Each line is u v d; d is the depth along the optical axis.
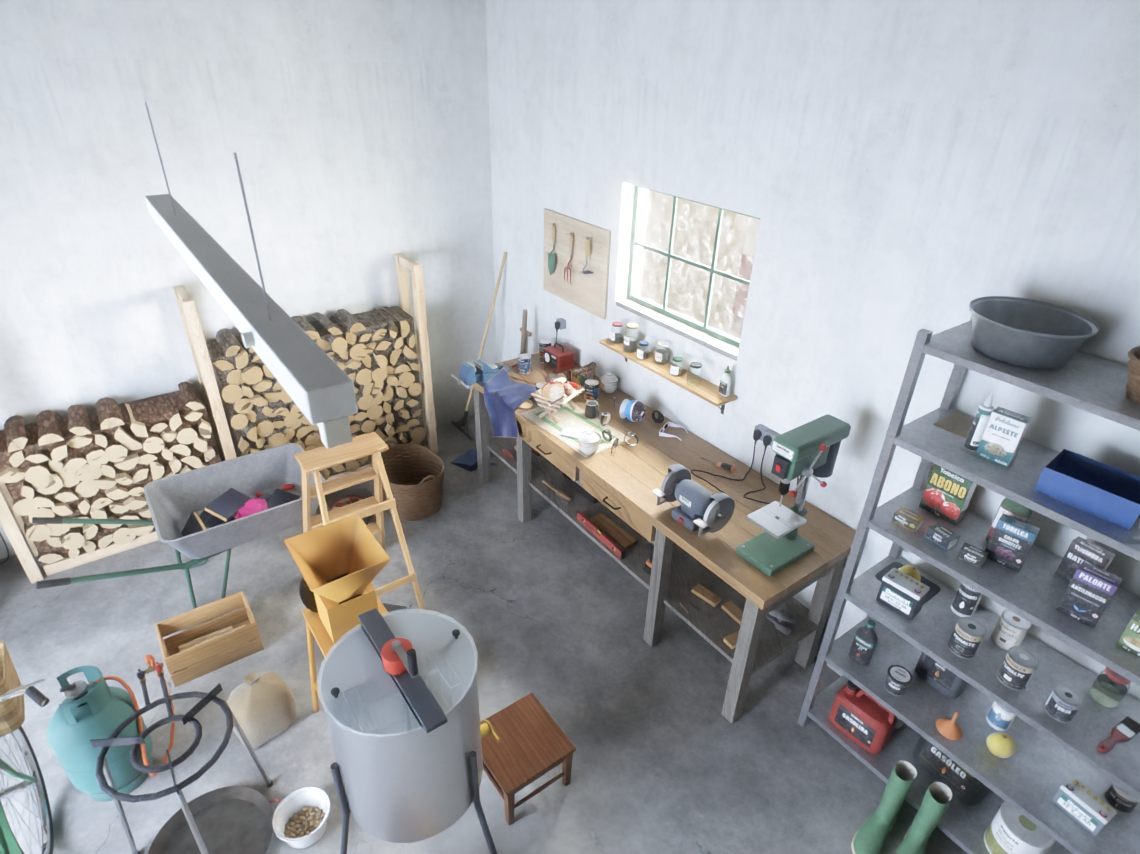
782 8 2.731
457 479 4.937
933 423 2.500
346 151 4.242
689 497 3.062
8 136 3.283
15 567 3.990
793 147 2.866
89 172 3.527
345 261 4.534
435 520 4.511
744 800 2.905
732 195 3.197
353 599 2.687
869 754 2.983
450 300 5.145
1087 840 2.310
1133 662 2.025
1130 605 2.237
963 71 2.271
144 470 3.985
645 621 3.602
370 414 4.732
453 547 4.279
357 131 4.231
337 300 4.615
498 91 4.530
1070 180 2.117
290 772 2.945
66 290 3.682
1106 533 1.952
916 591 2.616
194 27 3.533
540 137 4.294
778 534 2.772
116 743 2.290
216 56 3.641
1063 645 2.537
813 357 3.083
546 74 4.068
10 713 2.213
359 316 4.651
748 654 2.988
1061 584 2.315
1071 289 2.196
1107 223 2.072
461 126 4.619
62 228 3.558
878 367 2.833
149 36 3.440
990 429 2.249
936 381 2.648
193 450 4.147
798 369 3.170
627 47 3.474
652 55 3.354
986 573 2.351
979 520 2.619
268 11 3.694
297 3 3.758
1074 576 2.133
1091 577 2.097
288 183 4.120
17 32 3.151
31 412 3.824
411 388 4.852
